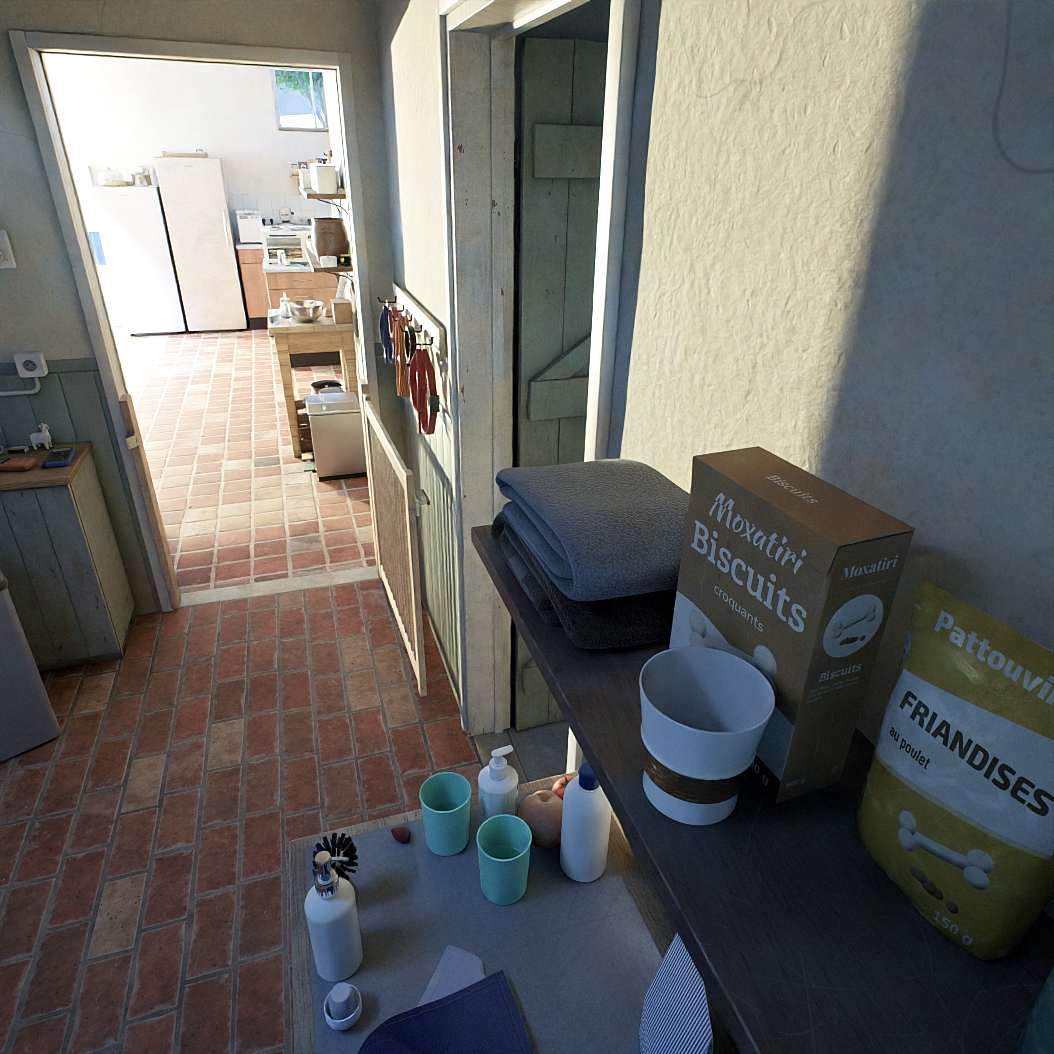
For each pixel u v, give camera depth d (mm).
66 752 2370
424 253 2157
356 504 4087
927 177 474
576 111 1658
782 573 467
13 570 2486
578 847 987
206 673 2740
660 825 497
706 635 563
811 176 574
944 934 429
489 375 1905
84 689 2648
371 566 3478
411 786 2266
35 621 2588
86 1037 1615
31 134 2273
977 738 394
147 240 7278
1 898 1909
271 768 2322
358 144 2563
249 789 2245
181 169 7104
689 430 802
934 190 470
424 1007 865
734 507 501
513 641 2634
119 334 7737
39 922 1851
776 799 512
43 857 2019
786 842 487
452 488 2161
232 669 2763
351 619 3074
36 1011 1662
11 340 2498
